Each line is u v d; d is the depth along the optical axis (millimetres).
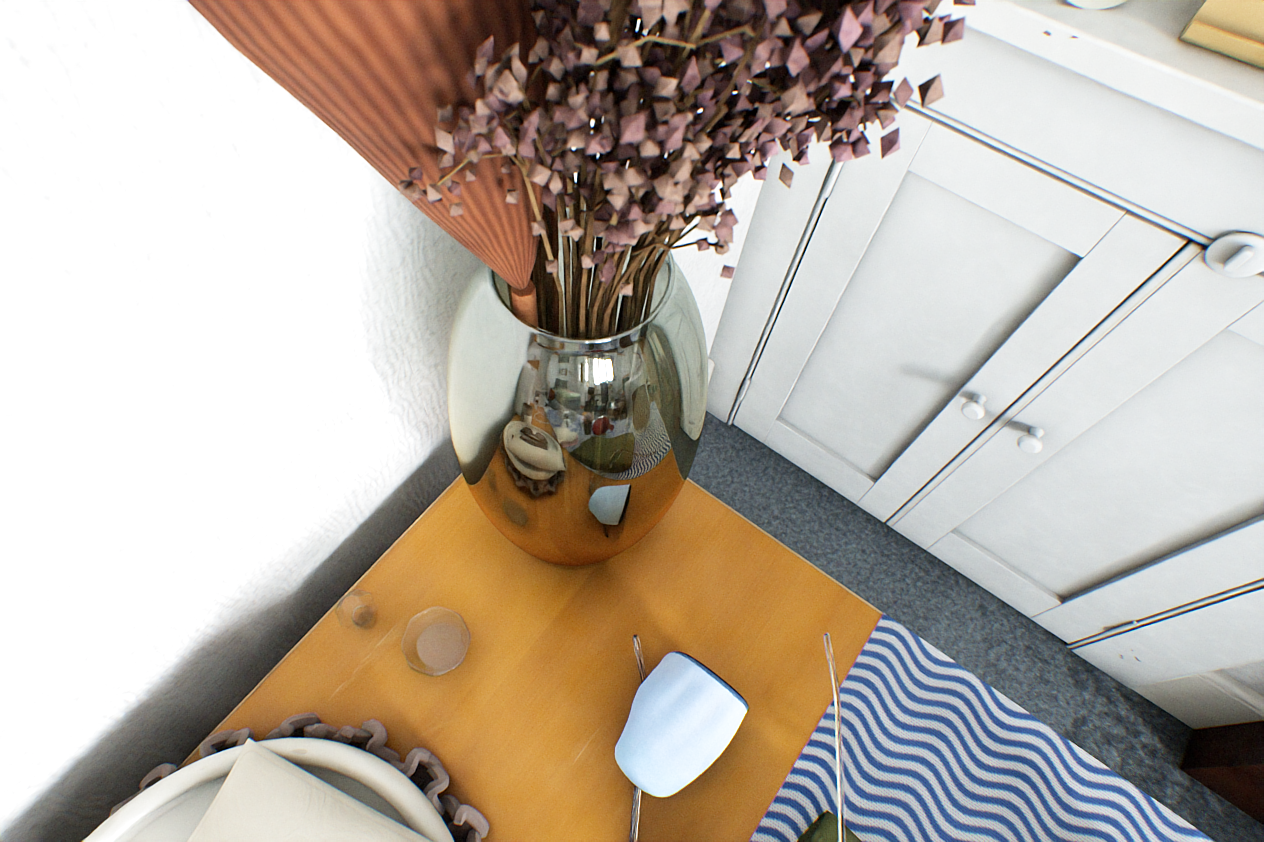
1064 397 928
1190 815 1179
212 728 599
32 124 243
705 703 481
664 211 191
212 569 471
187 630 488
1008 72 705
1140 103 656
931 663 553
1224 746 1156
